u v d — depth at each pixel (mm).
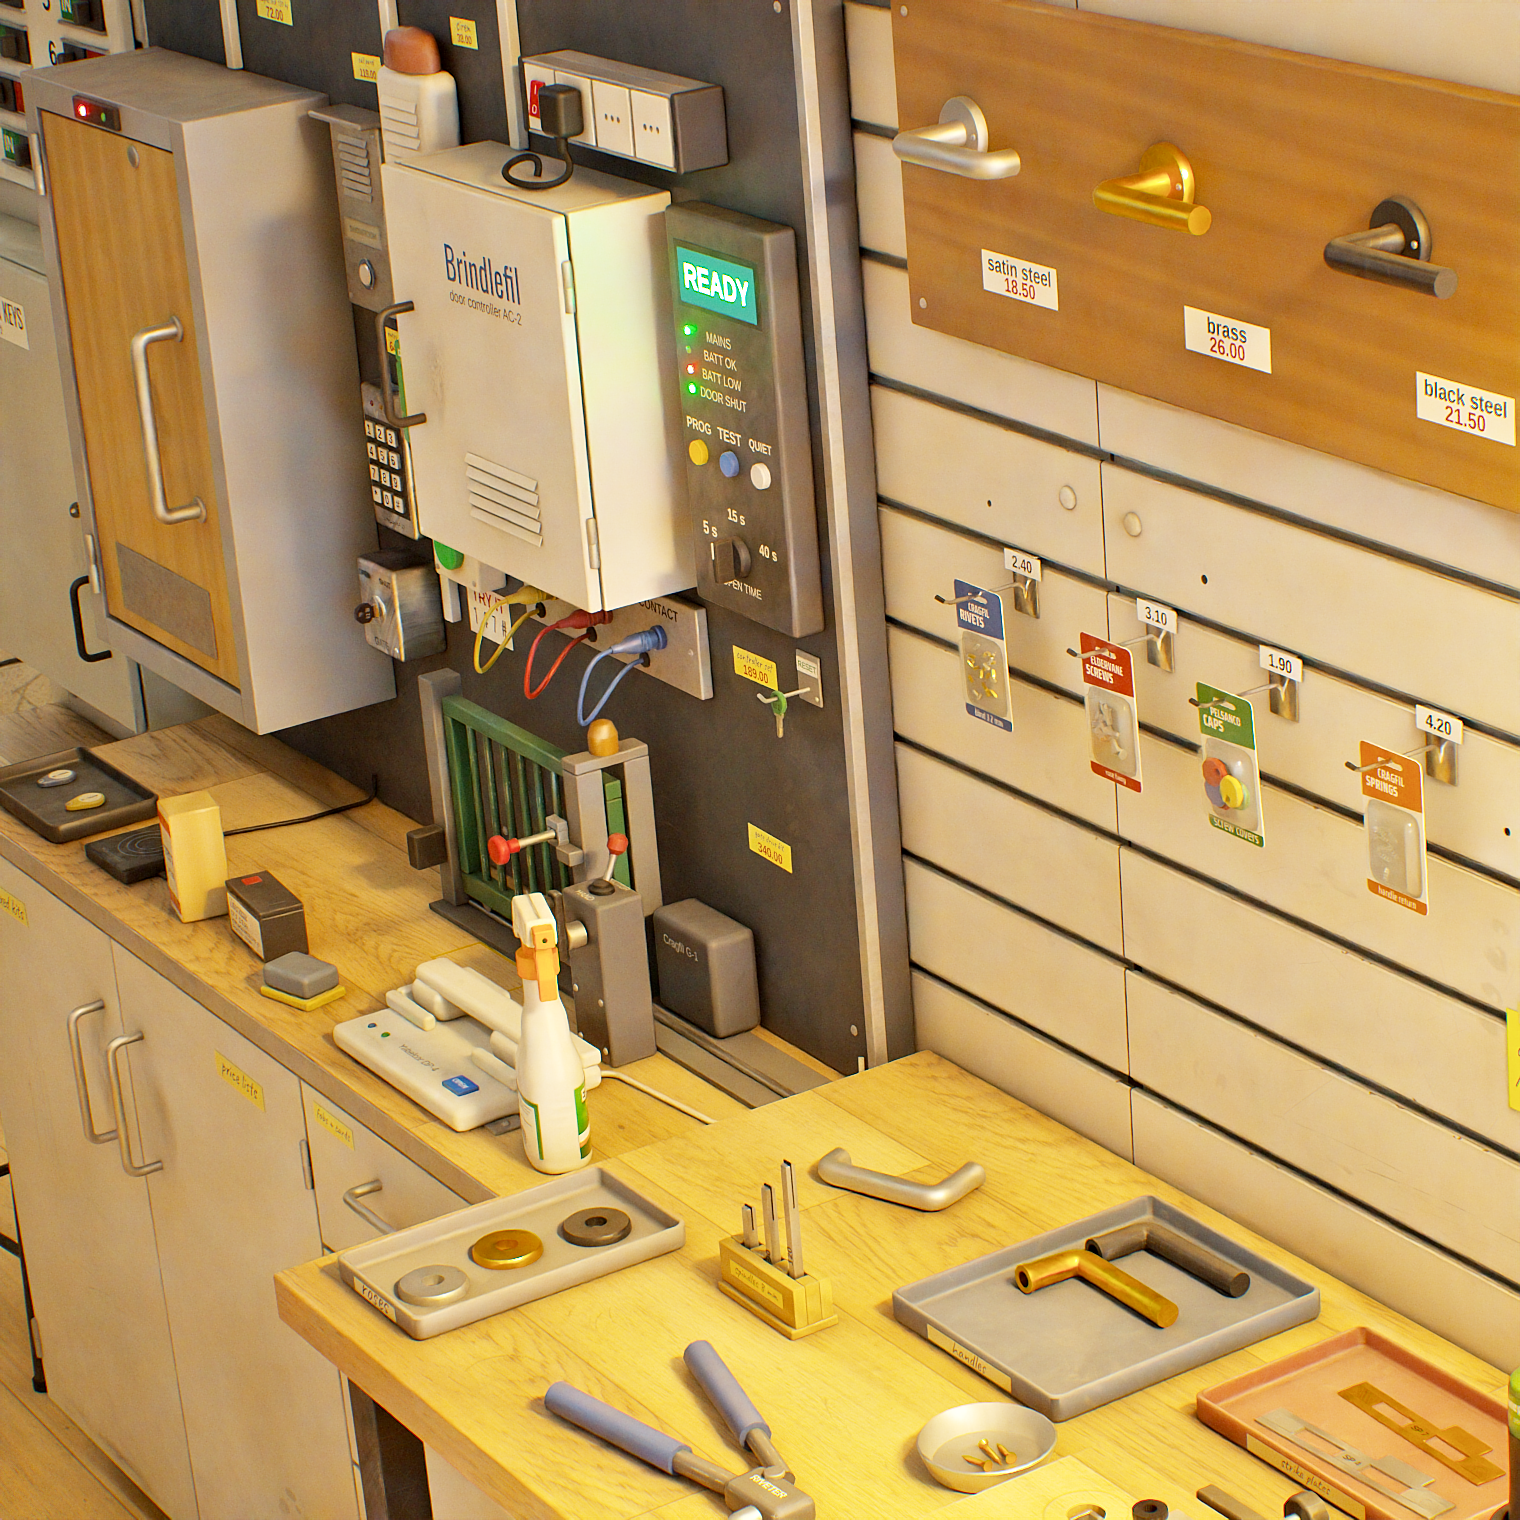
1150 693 2881
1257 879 2828
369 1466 3034
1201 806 2863
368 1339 2882
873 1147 3112
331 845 3897
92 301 3917
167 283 3743
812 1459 2682
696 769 3410
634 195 3190
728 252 3082
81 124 3827
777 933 3363
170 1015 3718
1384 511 2600
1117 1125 3068
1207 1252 2865
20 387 4396
